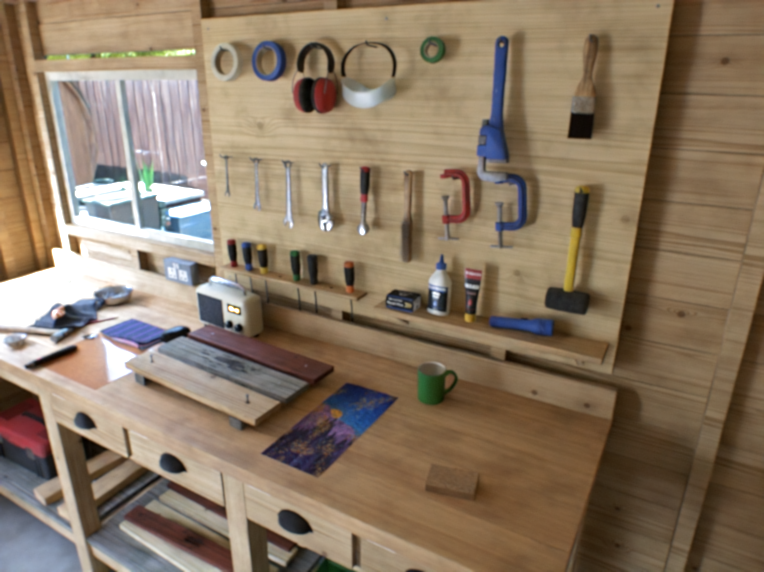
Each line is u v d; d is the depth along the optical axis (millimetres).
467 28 1362
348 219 1713
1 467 2326
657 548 1588
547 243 1423
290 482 1248
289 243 1863
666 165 1288
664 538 1568
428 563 1077
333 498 1200
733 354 1295
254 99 1756
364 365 1756
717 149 1227
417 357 1731
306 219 1796
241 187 1896
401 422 1466
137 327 1983
